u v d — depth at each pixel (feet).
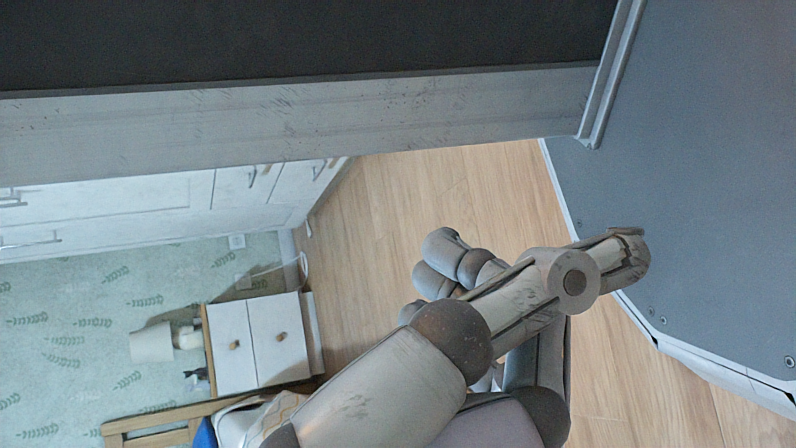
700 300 1.714
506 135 1.931
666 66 1.727
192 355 11.398
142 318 11.298
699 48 1.618
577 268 0.567
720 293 1.649
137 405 11.003
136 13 1.406
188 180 6.808
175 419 10.944
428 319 0.531
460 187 5.041
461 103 1.812
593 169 2.070
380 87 1.702
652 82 1.782
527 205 4.135
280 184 7.515
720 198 1.612
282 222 9.746
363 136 1.774
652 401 3.245
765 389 1.572
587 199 2.118
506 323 0.544
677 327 1.806
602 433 3.677
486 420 0.509
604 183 2.027
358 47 1.614
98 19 1.390
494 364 0.745
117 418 10.882
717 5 1.553
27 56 1.389
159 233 8.978
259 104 1.622
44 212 7.006
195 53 1.496
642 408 3.323
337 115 1.710
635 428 3.396
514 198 4.280
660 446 3.231
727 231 1.605
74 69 1.434
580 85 1.908
